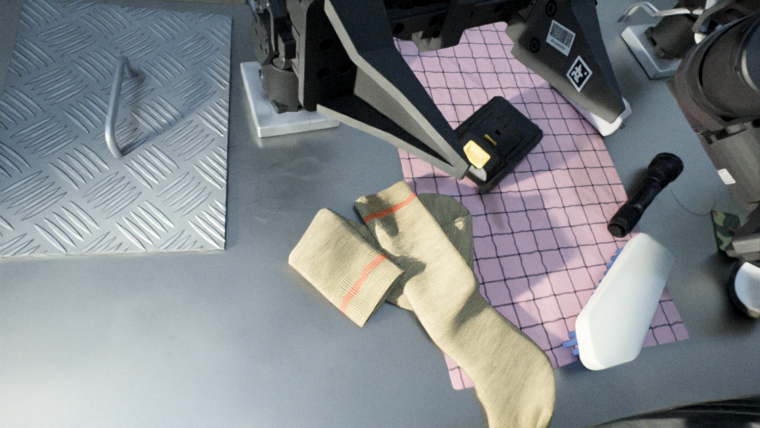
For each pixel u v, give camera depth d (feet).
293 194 1.523
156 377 1.204
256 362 1.273
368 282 1.379
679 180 1.945
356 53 0.569
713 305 1.696
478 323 1.433
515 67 2.025
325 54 0.615
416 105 0.567
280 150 1.587
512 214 1.677
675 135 2.066
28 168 1.356
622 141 1.973
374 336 1.374
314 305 1.376
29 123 1.418
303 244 1.369
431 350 1.393
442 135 0.563
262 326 1.318
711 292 1.720
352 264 1.398
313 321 1.355
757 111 0.926
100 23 1.637
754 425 1.669
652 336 1.579
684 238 1.809
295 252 1.358
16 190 1.322
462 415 1.330
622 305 1.432
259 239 1.429
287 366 1.286
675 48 2.147
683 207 1.881
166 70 1.610
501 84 1.959
